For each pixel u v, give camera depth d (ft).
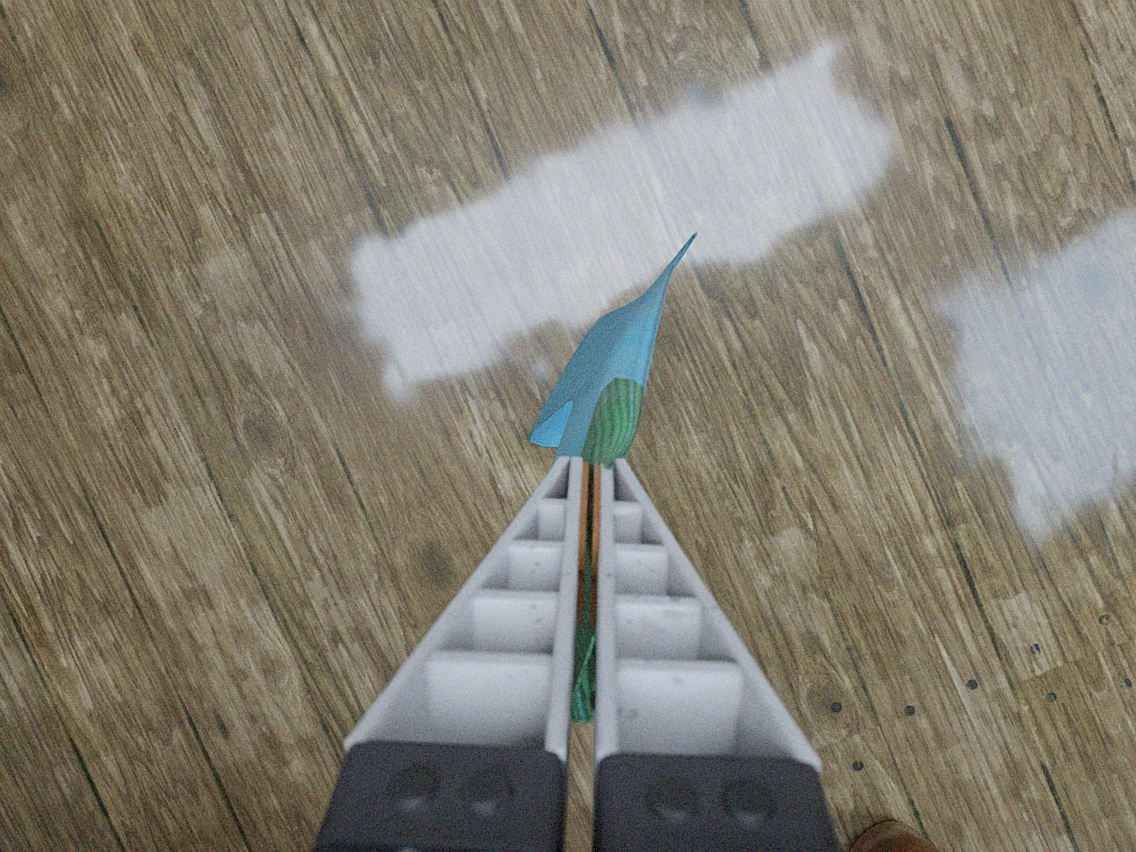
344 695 1.842
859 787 1.785
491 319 1.742
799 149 1.670
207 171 1.752
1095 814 1.758
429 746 0.298
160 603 1.849
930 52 1.637
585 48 1.679
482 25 1.688
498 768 0.290
